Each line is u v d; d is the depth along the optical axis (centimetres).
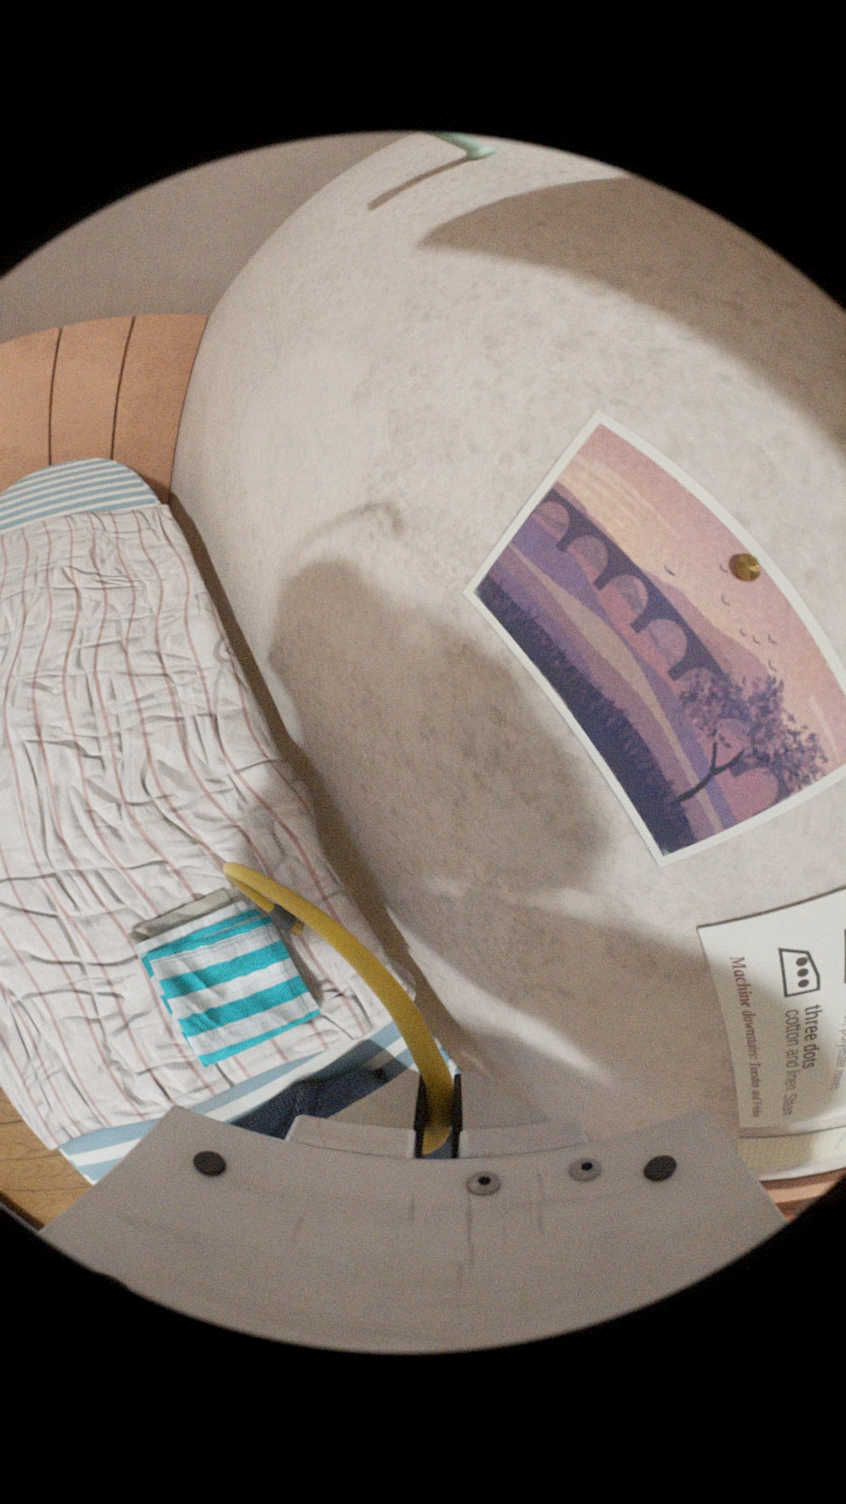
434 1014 35.1
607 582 11.0
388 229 6.7
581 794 14.7
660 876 12.6
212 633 32.0
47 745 21.2
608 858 14.5
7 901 15.0
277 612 30.8
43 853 18.2
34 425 23.0
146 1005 17.5
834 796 6.5
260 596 32.8
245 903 23.6
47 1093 9.1
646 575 9.8
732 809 9.6
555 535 11.7
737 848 9.8
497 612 14.9
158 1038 16.6
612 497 9.5
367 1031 23.3
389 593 19.6
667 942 12.8
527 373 9.2
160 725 26.8
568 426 9.4
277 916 23.2
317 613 25.8
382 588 19.9
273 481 25.0
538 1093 24.9
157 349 26.3
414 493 15.8
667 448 7.4
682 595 9.2
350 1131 5.3
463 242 5.9
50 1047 11.7
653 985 13.7
